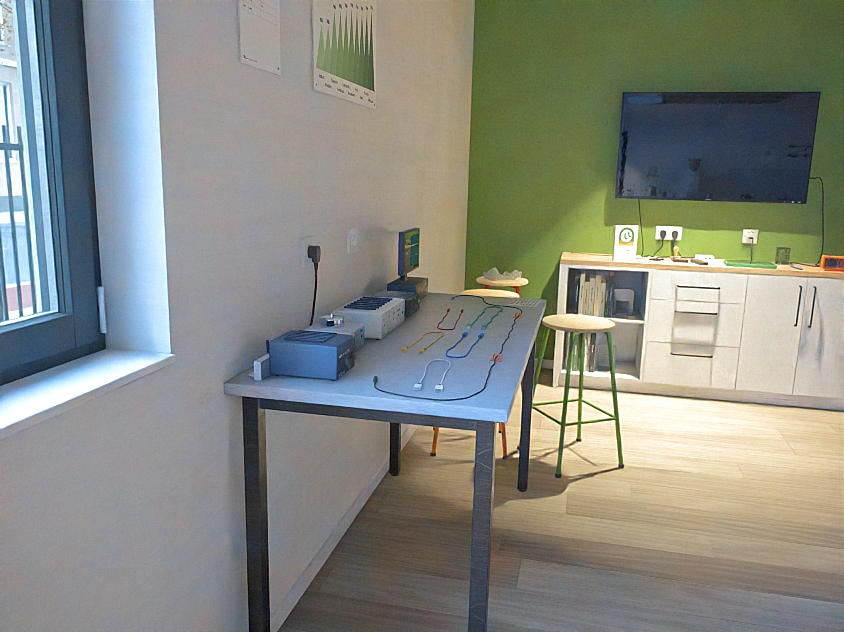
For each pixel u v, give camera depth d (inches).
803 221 167.87
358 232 97.68
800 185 163.29
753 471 124.33
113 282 54.42
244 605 70.28
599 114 173.80
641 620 81.48
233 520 66.69
